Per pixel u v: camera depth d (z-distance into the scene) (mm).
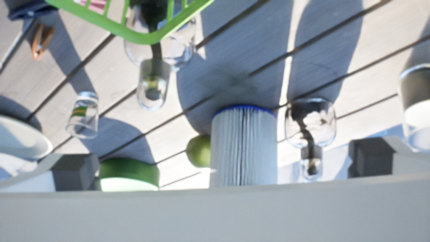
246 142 653
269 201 75
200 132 778
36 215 75
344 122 714
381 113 680
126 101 697
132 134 803
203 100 690
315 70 589
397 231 62
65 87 669
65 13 514
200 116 725
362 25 501
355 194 75
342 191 76
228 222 70
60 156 130
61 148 888
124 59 594
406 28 497
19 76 648
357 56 555
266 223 68
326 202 73
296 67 586
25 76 647
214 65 595
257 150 650
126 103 702
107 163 911
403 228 63
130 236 67
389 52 541
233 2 484
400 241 60
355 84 612
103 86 660
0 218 74
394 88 614
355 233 63
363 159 116
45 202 79
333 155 2662
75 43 567
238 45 553
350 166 134
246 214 72
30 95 698
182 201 77
